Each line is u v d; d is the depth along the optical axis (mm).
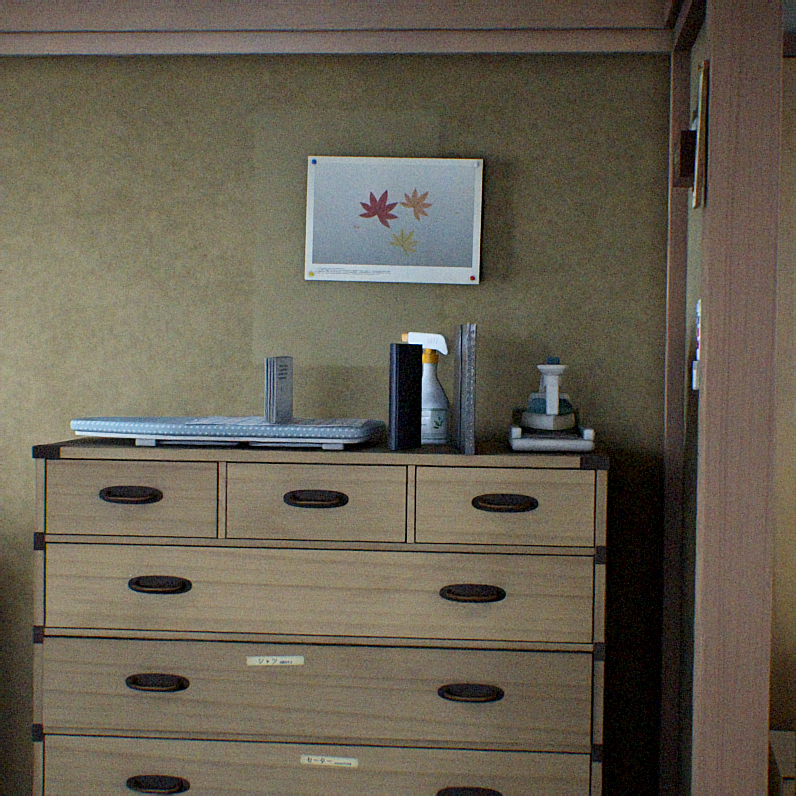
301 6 3455
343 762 3093
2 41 3539
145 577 3118
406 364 3185
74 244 3573
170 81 3543
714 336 2514
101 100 3558
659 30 3406
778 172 2498
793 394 4694
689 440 3270
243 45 3490
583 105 3460
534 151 3473
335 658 3077
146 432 3165
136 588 3094
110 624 3128
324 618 3089
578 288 3472
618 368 3469
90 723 3125
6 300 3591
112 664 3118
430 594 3068
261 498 3093
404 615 3074
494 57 3475
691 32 3202
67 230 3574
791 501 4704
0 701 3619
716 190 2508
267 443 3187
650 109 3447
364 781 3090
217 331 3549
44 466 3132
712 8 2501
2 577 3610
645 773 3488
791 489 4703
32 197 3579
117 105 3555
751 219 2504
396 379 3151
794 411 4696
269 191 3529
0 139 3582
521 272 3483
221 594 3106
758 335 2508
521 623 3053
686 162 2696
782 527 4708
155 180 3552
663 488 3449
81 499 3127
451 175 3474
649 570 3475
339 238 3501
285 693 3088
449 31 3447
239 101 3530
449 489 3059
